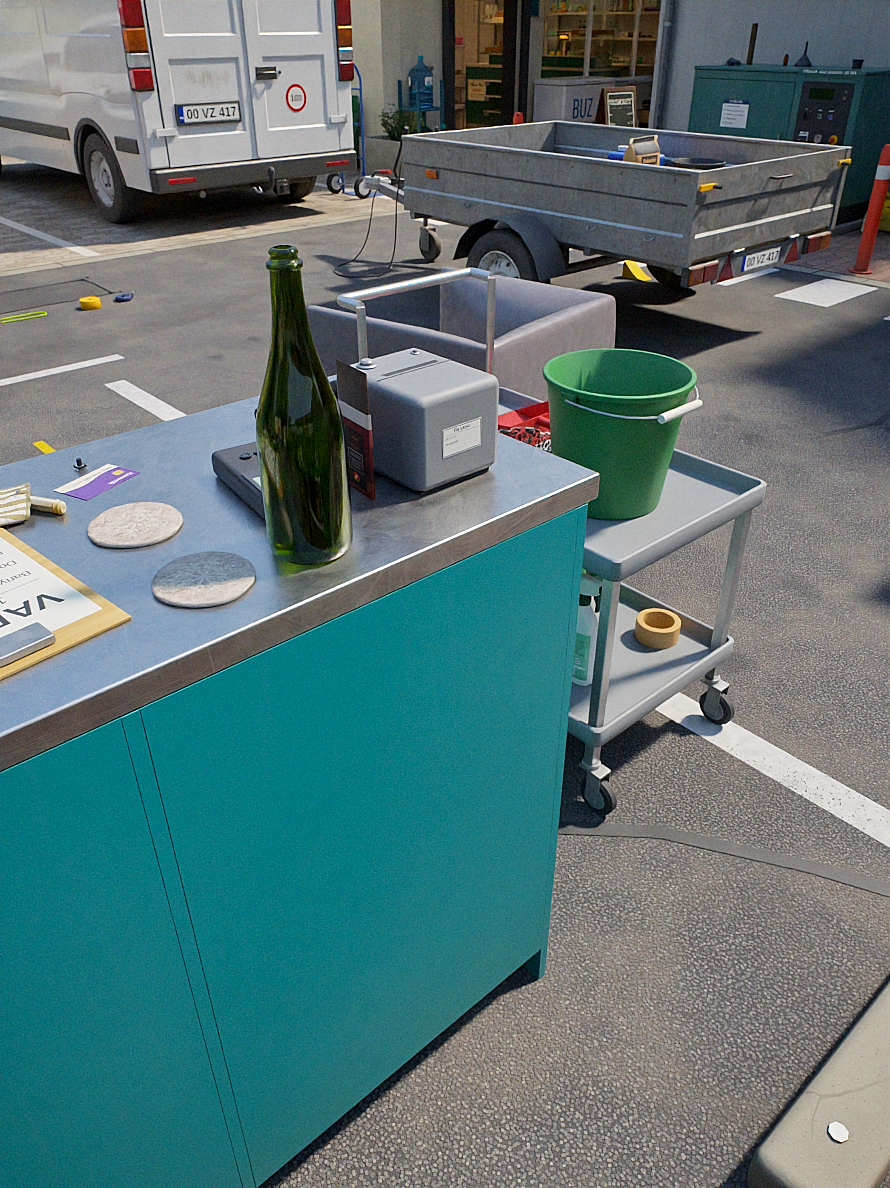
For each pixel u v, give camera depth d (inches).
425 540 37.76
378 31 375.95
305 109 294.42
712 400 160.10
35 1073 34.37
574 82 424.70
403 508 40.25
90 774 30.42
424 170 201.82
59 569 35.56
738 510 72.07
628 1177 52.65
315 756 37.77
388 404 39.98
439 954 52.14
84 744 29.76
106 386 167.29
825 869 71.60
